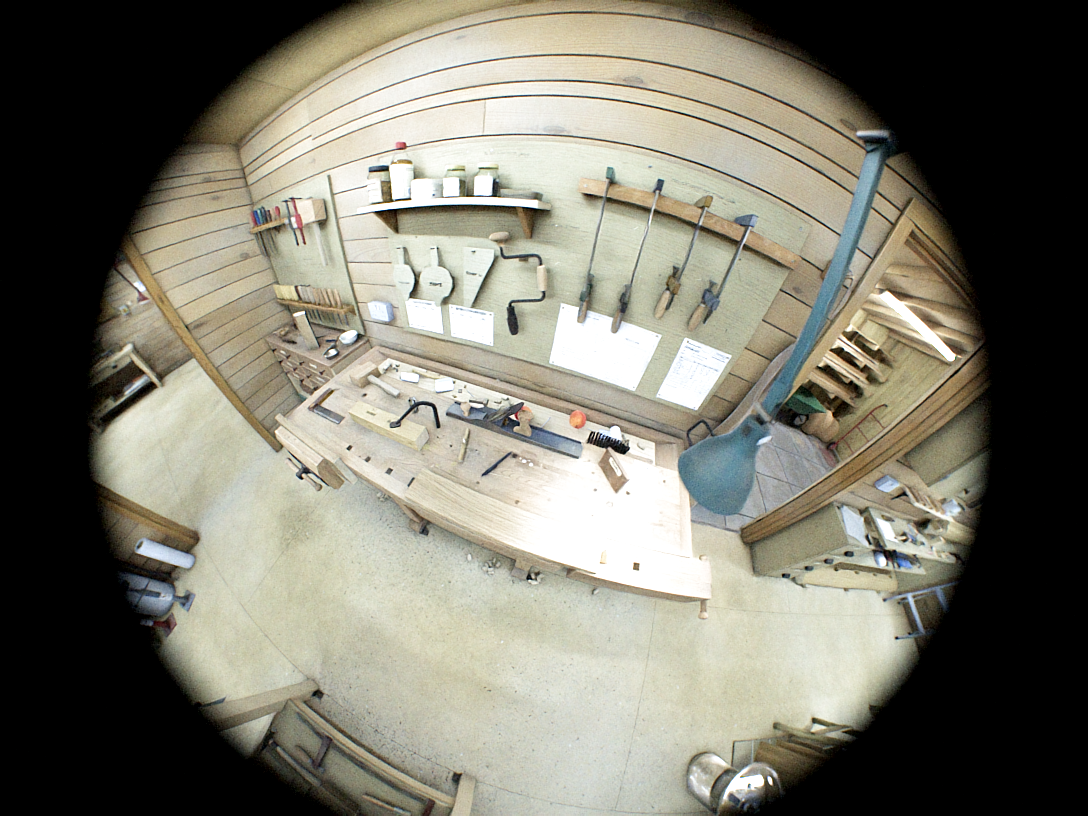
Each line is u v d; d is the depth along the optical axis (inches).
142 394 52.24
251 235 31.18
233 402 40.12
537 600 45.71
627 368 33.66
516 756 21.80
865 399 77.67
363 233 30.19
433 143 19.17
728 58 6.81
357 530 49.07
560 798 16.14
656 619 43.19
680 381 31.89
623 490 30.70
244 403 43.80
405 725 22.73
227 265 28.86
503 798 15.67
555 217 22.91
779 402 10.12
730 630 39.46
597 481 31.32
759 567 48.91
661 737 23.89
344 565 42.27
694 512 64.92
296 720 13.95
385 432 30.56
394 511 55.01
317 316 47.93
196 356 28.11
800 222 13.44
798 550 38.88
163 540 21.36
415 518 48.74
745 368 27.28
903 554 29.48
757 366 26.31
